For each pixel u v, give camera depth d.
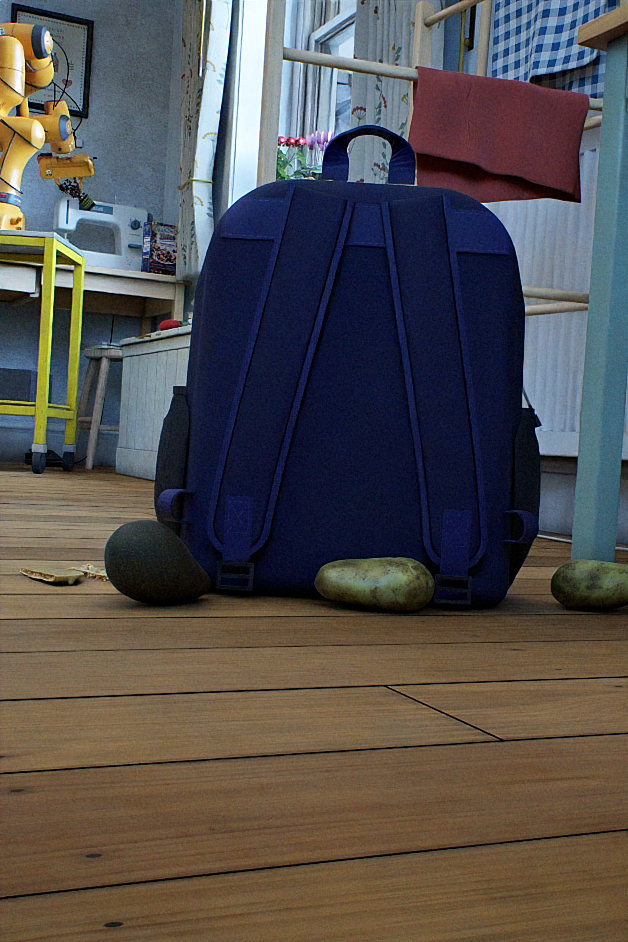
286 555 1.054
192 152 4.082
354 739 0.567
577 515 1.520
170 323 3.578
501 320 1.049
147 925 0.338
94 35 4.635
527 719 0.634
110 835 0.412
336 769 0.512
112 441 4.725
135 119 4.721
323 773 0.505
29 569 1.095
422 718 0.620
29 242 3.493
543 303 2.158
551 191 1.787
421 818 0.452
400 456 1.051
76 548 1.392
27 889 0.360
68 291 4.564
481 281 1.047
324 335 1.049
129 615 0.906
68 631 0.818
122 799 0.453
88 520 1.831
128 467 3.789
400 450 1.051
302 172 3.548
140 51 4.717
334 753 0.539
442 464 1.034
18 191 3.660
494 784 0.505
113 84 4.676
